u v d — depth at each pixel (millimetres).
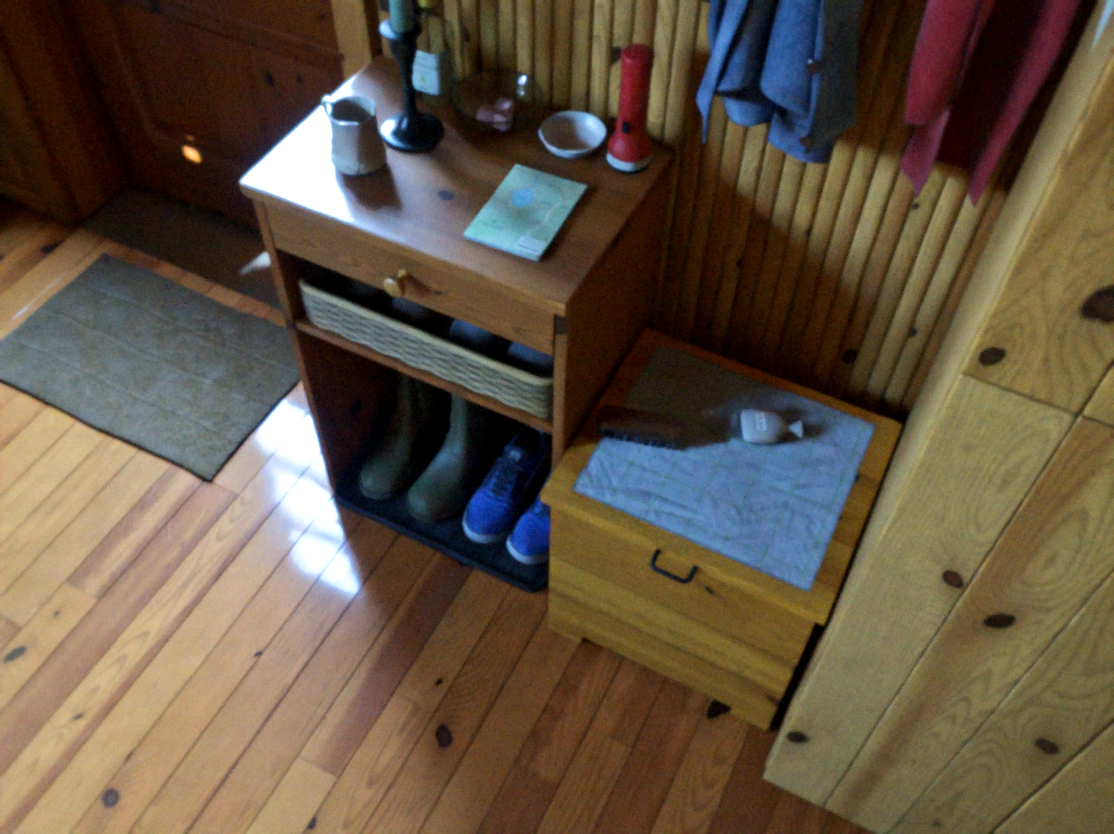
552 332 1473
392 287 1514
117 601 2006
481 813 1771
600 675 1928
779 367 1860
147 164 2659
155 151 2602
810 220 1605
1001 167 1399
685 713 1886
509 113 1608
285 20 2075
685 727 1869
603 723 1872
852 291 1663
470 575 2053
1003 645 1167
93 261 2577
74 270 2556
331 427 2047
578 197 1523
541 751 1839
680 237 1751
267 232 1625
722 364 1789
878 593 1207
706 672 1813
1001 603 1117
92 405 2288
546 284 1421
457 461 2121
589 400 1705
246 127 2374
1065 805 1342
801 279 1695
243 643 1956
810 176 1547
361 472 2153
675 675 1877
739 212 1656
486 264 1443
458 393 1706
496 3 1595
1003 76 1271
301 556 2073
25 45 2323
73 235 2633
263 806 1776
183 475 2188
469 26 1644
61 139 2510
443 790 1795
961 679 1251
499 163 1578
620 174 1567
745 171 1595
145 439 2234
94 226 2648
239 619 1986
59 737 1841
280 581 2038
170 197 2720
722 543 1568
